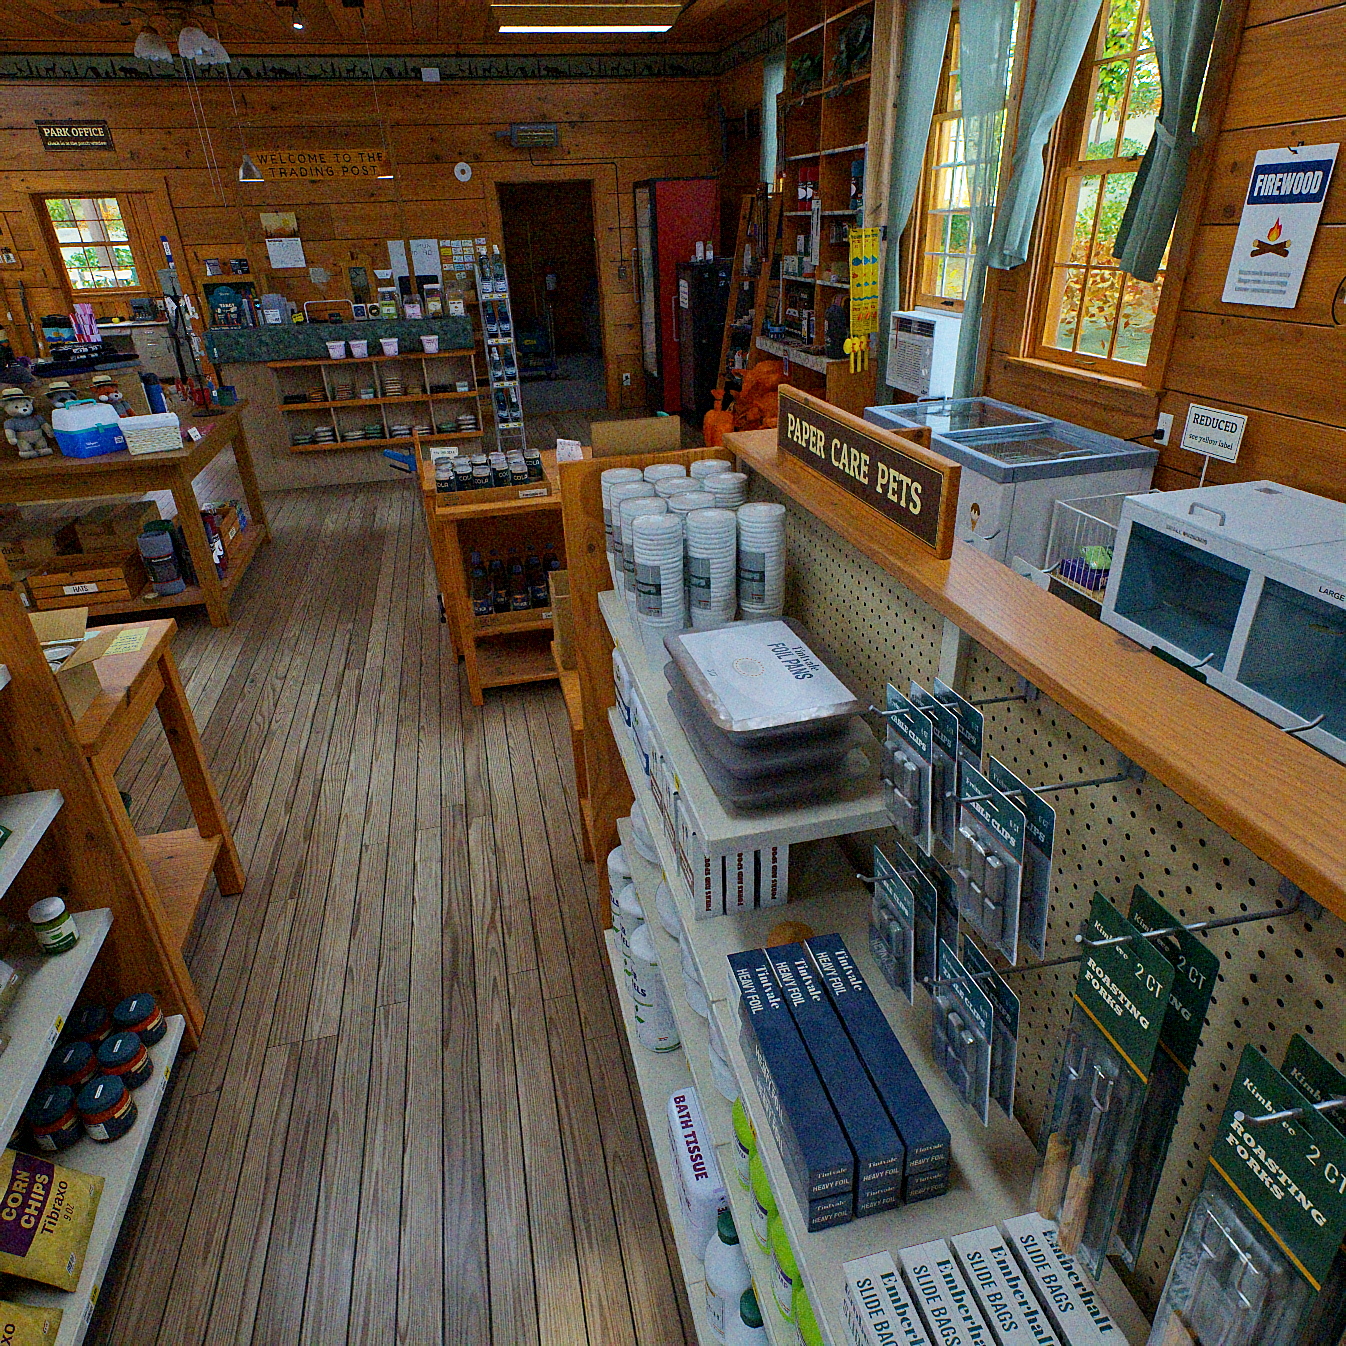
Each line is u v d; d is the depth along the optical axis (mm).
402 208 6373
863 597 1348
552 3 6341
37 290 7610
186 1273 1730
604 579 1888
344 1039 2197
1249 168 3008
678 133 8168
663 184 7606
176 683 2394
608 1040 2160
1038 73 3779
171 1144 1970
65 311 7701
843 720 1143
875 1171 953
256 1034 2223
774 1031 1087
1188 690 816
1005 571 1091
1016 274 4271
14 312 7642
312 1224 1800
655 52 7860
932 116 4840
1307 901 654
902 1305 824
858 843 1510
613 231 8395
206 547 4326
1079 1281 838
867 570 1321
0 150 7170
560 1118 1981
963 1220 981
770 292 7144
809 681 1192
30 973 1793
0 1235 1528
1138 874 832
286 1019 2260
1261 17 2904
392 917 2572
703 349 7702
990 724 1046
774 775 1169
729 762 1115
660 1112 1838
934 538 1135
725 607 1511
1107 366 3818
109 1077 1849
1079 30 3533
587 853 2740
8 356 4700
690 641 1317
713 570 1476
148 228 11211
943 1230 972
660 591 1469
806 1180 949
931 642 1158
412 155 7782
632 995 2090
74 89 7108
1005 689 1005
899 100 4906
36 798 1786
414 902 2625
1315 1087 547
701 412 7938
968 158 4350
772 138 6843
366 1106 2030
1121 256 3405
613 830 2182
